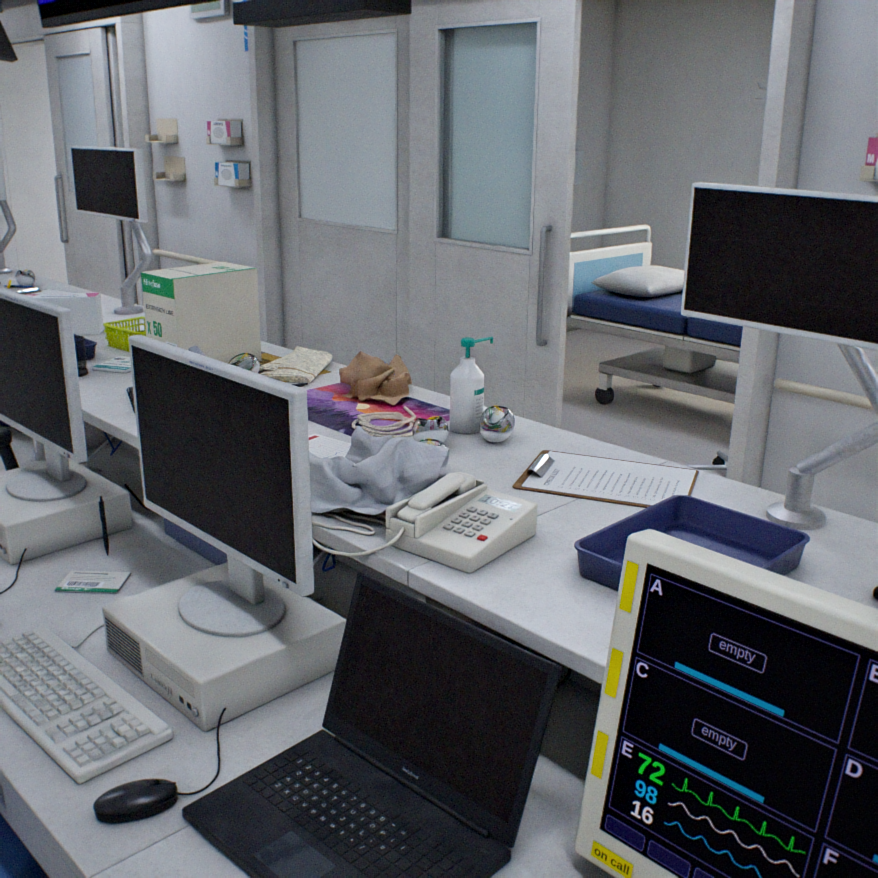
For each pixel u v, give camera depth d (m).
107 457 2.656
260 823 1.260
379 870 1.185
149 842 1.250
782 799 0.982
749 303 1.585
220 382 1.475
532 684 1.219
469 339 2.046
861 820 0.923
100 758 1.386
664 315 5.369
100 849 1.235
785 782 0.979
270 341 5.150
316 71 4.546
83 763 1.369
